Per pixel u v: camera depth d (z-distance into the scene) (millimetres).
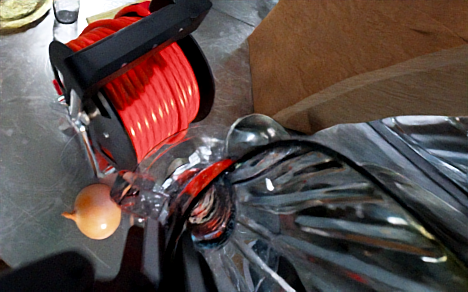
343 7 338
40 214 336
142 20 234
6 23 564
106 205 301
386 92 322
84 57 200
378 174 383
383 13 277
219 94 527
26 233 317
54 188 366
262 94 491
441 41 234
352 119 387
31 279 52
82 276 56
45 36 574
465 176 445
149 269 65
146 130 245
